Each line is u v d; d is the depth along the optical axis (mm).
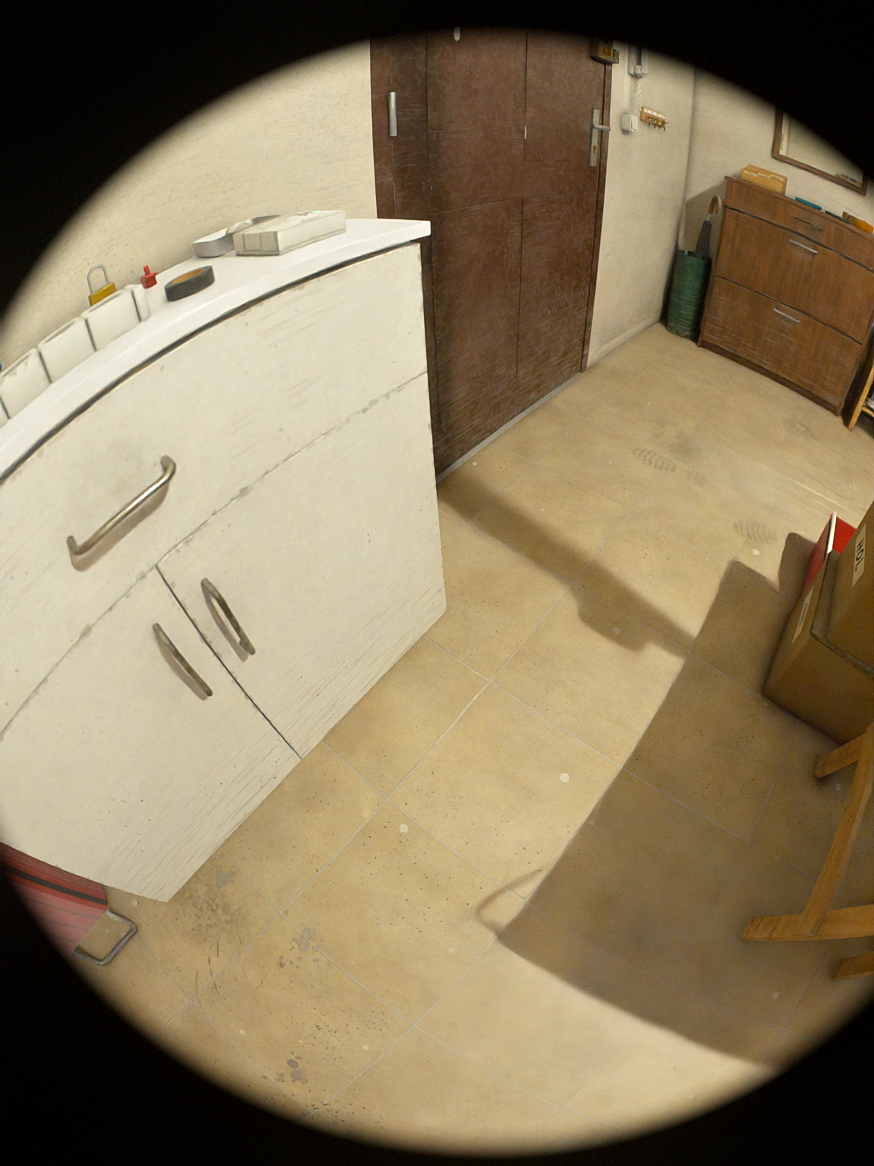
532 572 1278
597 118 1029
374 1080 559
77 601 382
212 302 356
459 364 1286
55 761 403
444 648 1144
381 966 721
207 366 400
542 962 733
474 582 1258
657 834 882
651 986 686
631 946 743
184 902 747
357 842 873
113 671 456
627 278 1804
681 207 1849
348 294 492
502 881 835
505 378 1503
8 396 256
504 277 1218
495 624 1184
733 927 742
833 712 927
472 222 997
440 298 1081
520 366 1534
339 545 721
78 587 378
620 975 707
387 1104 523
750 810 895
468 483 1480
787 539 1371
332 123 557
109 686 457
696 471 1546
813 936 530
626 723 1032
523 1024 652
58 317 414
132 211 409
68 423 299
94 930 646
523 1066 592
